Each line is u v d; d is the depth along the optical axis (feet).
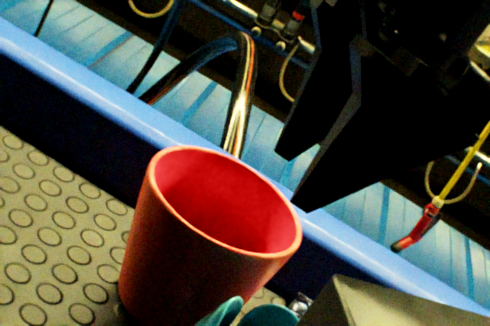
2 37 1.993
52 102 1.961
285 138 1.267
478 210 11.585
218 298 1.510
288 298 1.978
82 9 9.997
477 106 0.931
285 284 1.969
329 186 1.080
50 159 1.926
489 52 9.091
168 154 1.599
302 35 11.069
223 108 9.640
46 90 1.964
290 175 9.095
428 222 6.501
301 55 11.200
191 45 11.507
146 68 4.042
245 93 2.861
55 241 1.687
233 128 2.724
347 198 9.359
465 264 9.564
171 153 1.610
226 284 1.481
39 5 9.459
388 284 2.001
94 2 11.412
